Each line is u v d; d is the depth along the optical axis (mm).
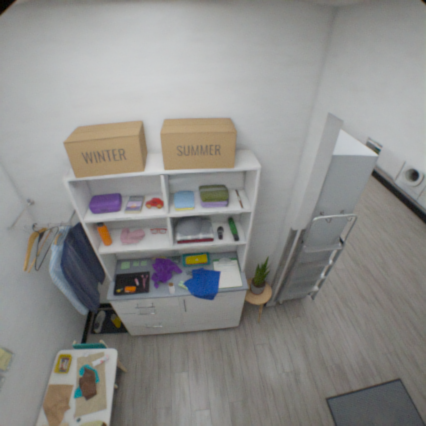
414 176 4526
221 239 1777
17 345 1344
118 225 1819
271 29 1077
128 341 2354
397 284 2951
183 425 1797
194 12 992
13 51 969
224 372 2159
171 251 2101
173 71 1166
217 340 2411
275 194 1832
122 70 1123
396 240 3624
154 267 1979
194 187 1679
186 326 2287
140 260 2093
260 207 1903
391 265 3212
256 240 2167
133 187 1608
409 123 748
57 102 1167
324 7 1024
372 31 841
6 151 1292
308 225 1934
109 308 2636
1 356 1188
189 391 2015
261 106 1357
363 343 2356
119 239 1752
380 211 4232
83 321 2337
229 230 1862
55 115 1212
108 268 1836
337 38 1060
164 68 1149
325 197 1747
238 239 1745
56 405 1442
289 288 2610
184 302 1872
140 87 1196
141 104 1259
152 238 1772
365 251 3428
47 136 1282
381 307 2691
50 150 1343
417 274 3078
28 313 1497
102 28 979
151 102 1261
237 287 1909
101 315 2504
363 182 1692
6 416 1147
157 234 1806
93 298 1702
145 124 1341
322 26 1083
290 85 1286
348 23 966
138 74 1150
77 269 1497
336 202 1798
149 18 983
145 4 943
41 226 1355
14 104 1128
